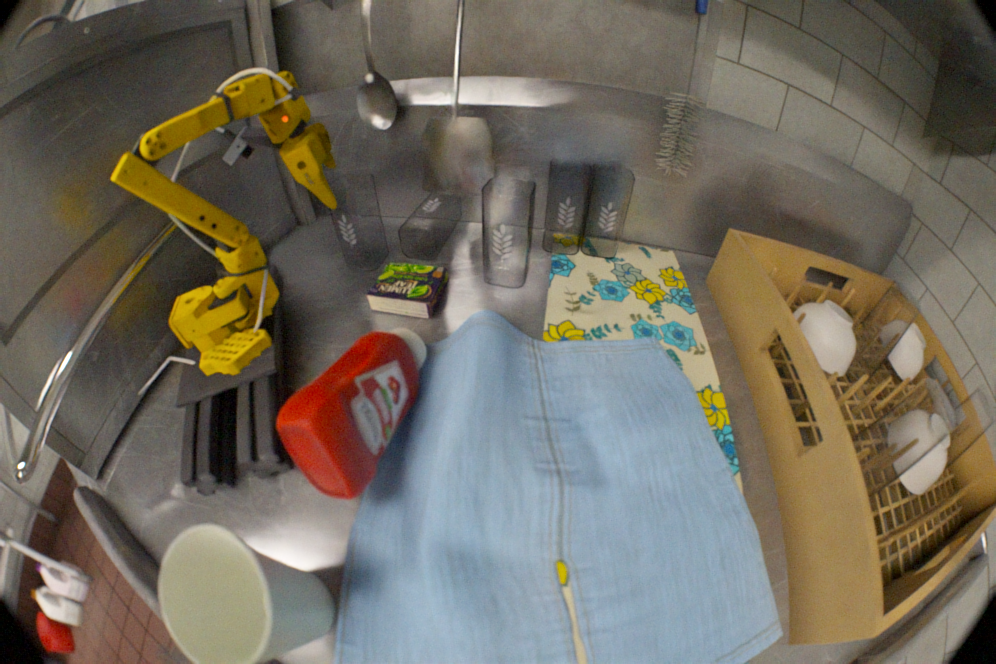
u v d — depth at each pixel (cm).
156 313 29.9
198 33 22.6
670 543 20.1
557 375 32.8
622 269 46.9
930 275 26.2
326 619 14.7
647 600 17.0
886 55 16.0
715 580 16.9
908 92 17.2
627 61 35.9
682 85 36.1
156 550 15.1
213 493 21.2
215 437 23.0
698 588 16.8
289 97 22.5
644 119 39.1
